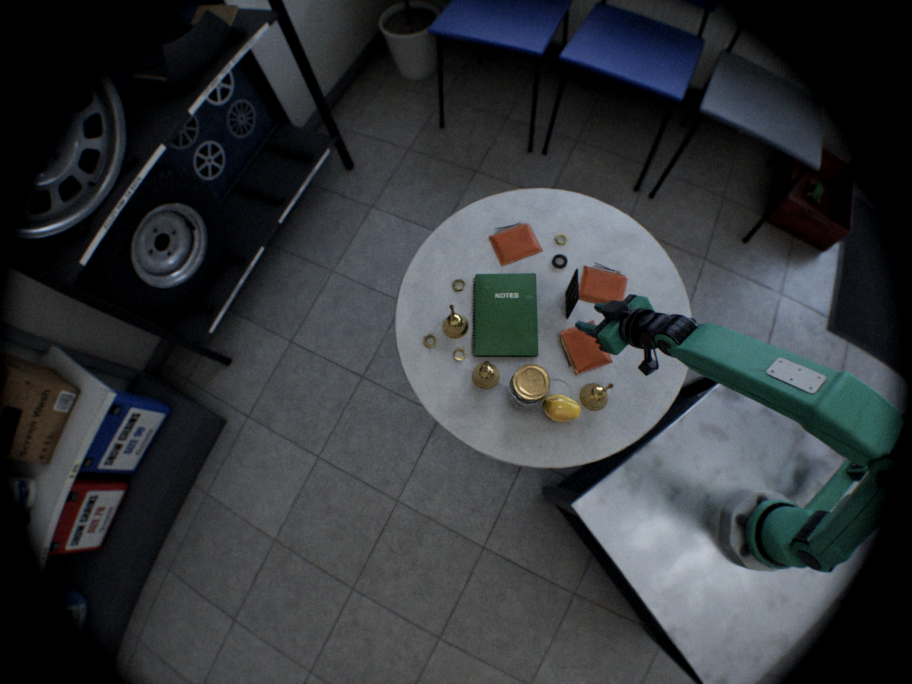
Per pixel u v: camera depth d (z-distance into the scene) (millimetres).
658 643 1066
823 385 418
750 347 503
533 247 990
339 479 1413
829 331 1380
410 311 984
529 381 777
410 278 1006
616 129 1677
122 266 1055
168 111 955
